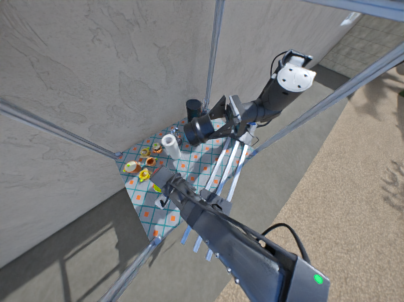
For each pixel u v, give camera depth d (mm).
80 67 317
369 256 968
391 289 852
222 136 271
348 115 2101
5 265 789
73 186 664
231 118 238
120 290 202
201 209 175
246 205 1146
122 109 512
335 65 3085
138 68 425
